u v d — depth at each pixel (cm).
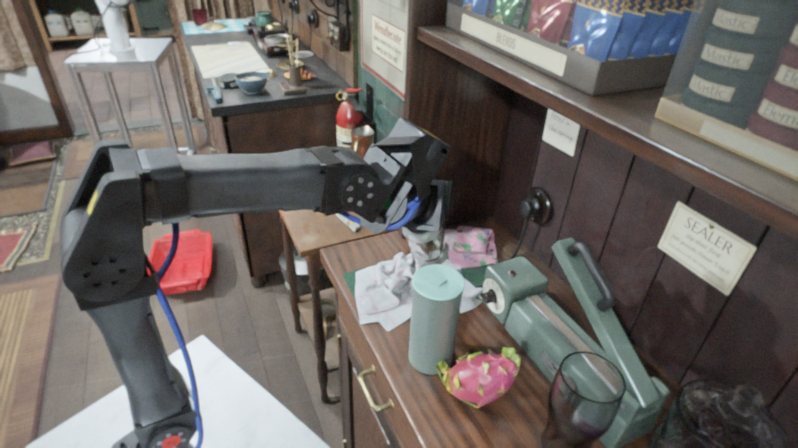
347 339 111.1
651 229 76.8
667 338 78.5
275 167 48.2
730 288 66.8
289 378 184.9
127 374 50.4
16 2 303.3
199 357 81.3
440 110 95.7
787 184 39.9
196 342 84.0
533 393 76.5
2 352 190.1
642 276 80.5
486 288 89.5
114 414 72.1
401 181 57.5
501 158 109.6
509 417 72.8
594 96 56.6
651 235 77.1
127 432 69.8
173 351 193.8
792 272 59.3
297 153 51.6
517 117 101.6
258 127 185.5
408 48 86.9
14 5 303.6
